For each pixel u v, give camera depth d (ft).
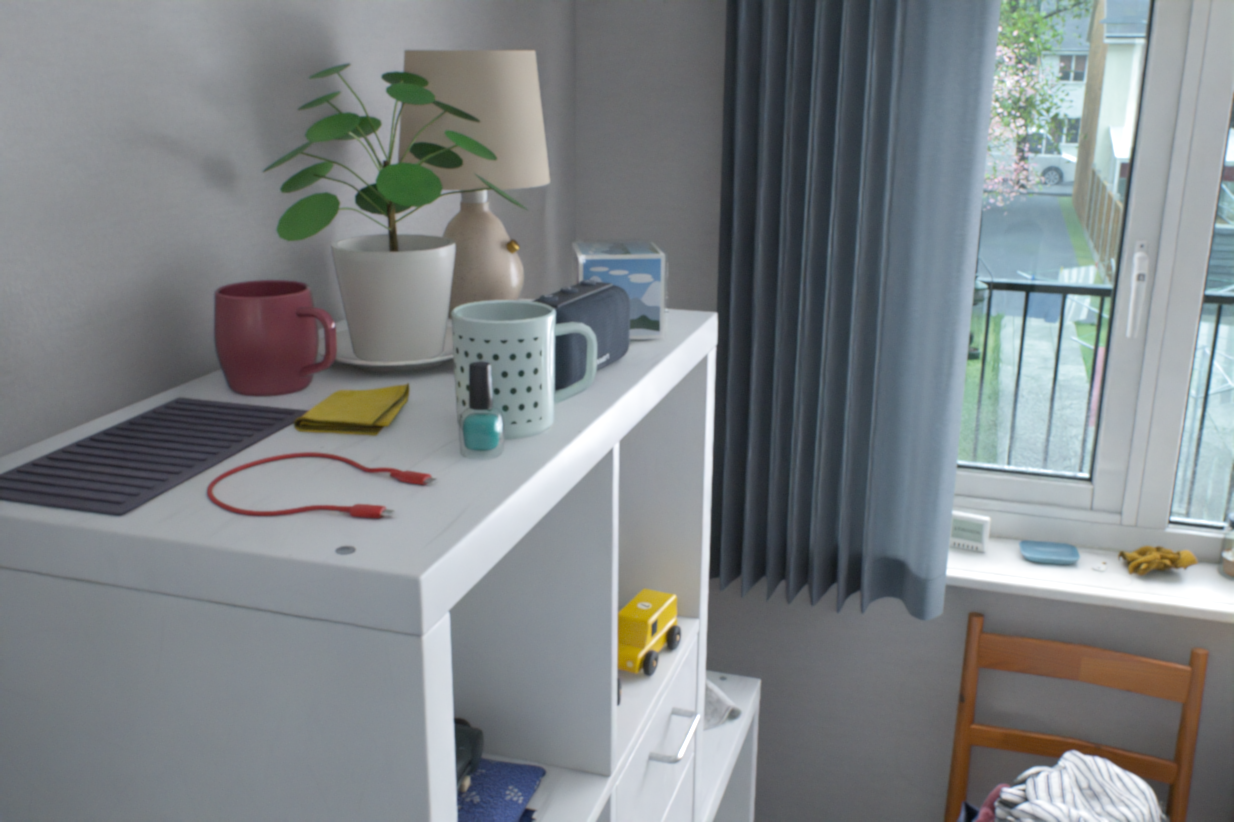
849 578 6.677
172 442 2.978
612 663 3.625
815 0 6.005
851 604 7.068
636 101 6.629
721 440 6.760
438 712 2.401
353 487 2.710
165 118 3.450
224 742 2.526
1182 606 6.383
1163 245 6.529
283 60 3.984
